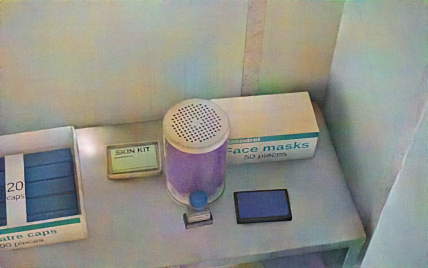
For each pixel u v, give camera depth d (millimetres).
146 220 1269
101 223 1264
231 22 1267
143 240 1242
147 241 1241
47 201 1257
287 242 1241
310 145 1329
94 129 1407
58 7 1176
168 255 1223
